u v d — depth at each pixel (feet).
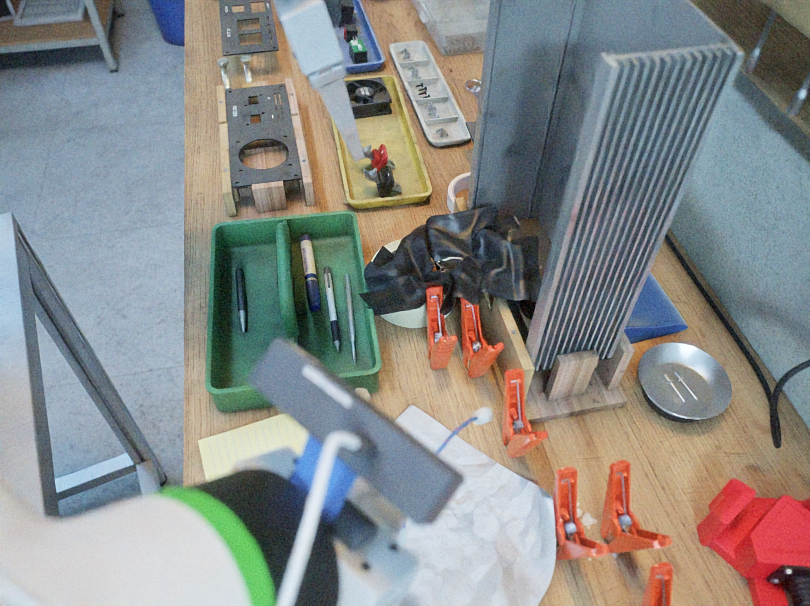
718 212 2.806
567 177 2.527
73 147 8.072
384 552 1.211
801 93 1.952
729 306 2.831
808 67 2.098
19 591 0.643
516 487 2.267
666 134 1.648
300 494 1.069
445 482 1.000
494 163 2.623
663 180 1.782
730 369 2.617
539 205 2.856
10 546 0.744
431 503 0.998
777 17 2.192
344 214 2.962
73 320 3.747
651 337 2.712
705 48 1.505
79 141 8.153
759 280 2.620
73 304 6.434
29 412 2.450
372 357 2.607
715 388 2.496
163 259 6.843
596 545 1.880
